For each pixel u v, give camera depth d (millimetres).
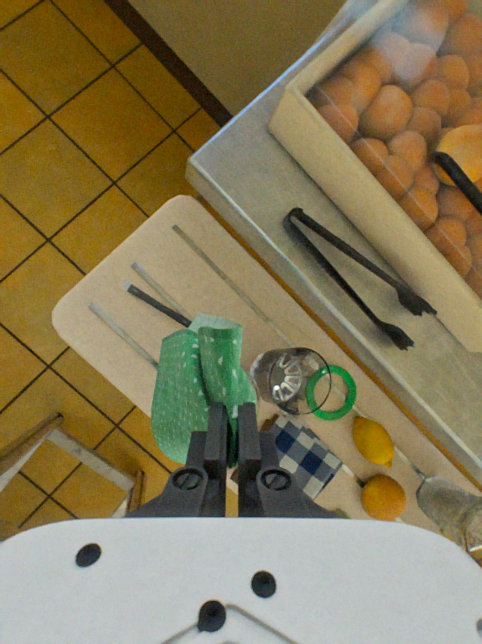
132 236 459
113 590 58
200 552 65
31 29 1221
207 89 1254
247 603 56
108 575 61
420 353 479
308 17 803
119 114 1278
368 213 425
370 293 465
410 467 537
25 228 1191
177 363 222
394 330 431
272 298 499
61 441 1064
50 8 1238
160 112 1311
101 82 1268
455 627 54
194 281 475
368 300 464
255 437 121
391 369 469
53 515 1175
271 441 132
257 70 1029
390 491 484
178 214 474
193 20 1058
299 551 66
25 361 1175
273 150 442
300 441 491
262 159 438
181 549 66
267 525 71
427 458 546
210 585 59
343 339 499
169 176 1309
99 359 444
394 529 71
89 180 1245
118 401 1236
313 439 497
